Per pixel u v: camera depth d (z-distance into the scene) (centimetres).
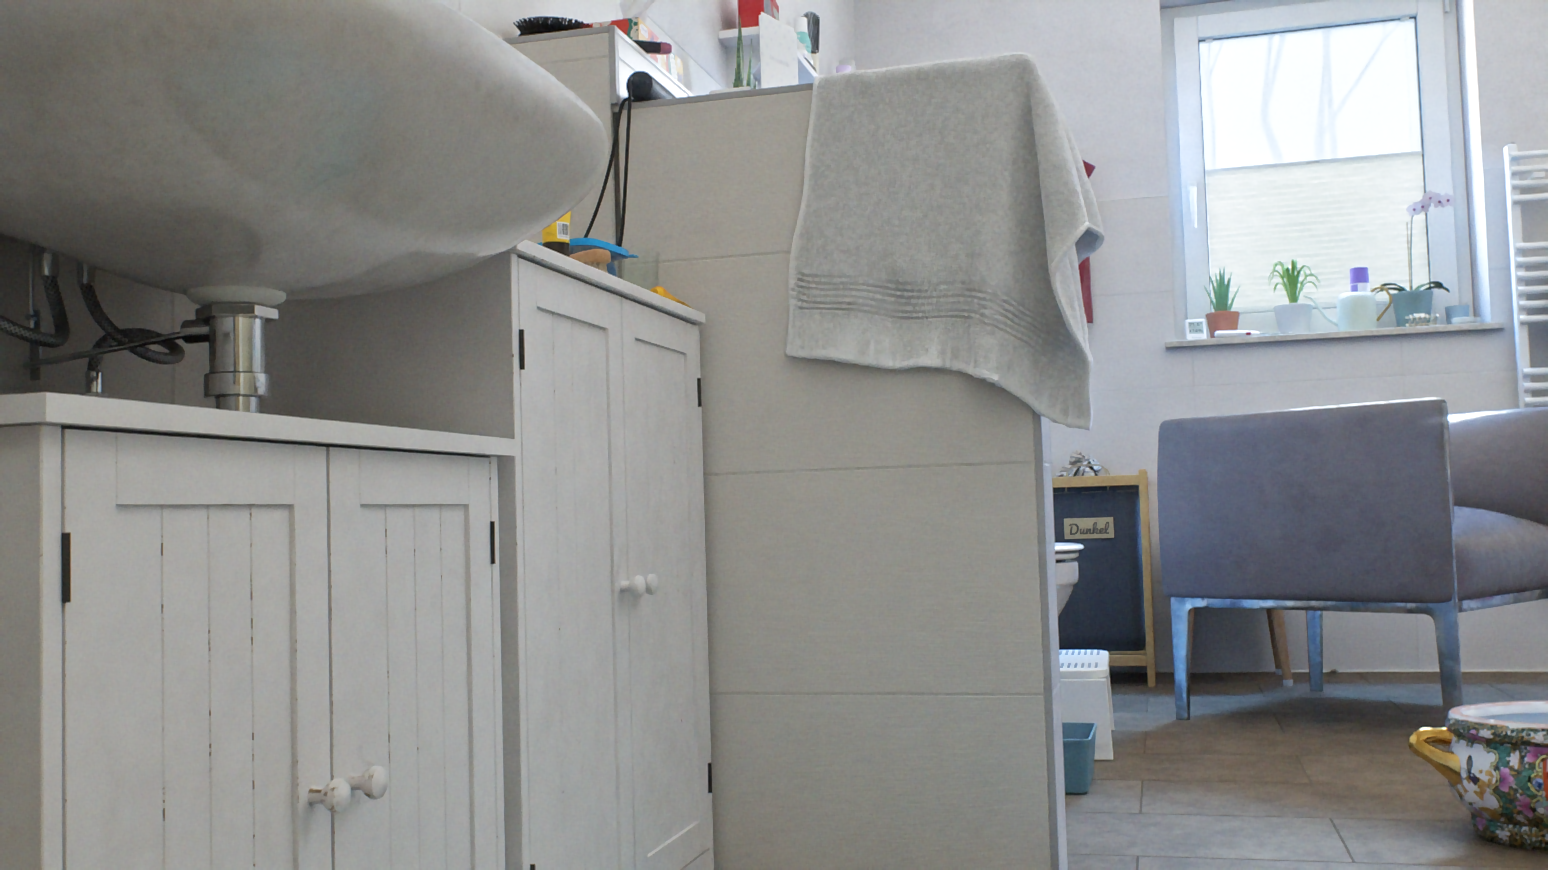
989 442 187.5
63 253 101.7
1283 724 331.2
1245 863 205.3
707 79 308.6
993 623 186.3
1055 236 178.8
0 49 80.7
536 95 106.8
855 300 190.9
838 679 191.2
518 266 141.4
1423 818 230.5
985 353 182.3
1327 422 315.2
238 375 107.5
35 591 80.4
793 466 194.2
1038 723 184.3
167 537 91.3
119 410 85.0
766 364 195.8
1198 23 465.9
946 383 189.3
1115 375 448.0
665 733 178.0
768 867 192.6
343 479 110.5
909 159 191.0
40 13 78.9
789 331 194.3
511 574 138.3
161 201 91.8
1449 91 447.2
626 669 164.8
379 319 143.3
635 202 201.8
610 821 159.4
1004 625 185.9
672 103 201.0
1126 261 448.7
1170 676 429.6
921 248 189.8
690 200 199.7
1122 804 248.2
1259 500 326.3
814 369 194.0
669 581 181.9
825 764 191.2
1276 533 323.1
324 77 87.9
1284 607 323.8
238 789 97.2
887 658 189.7
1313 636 387.4
